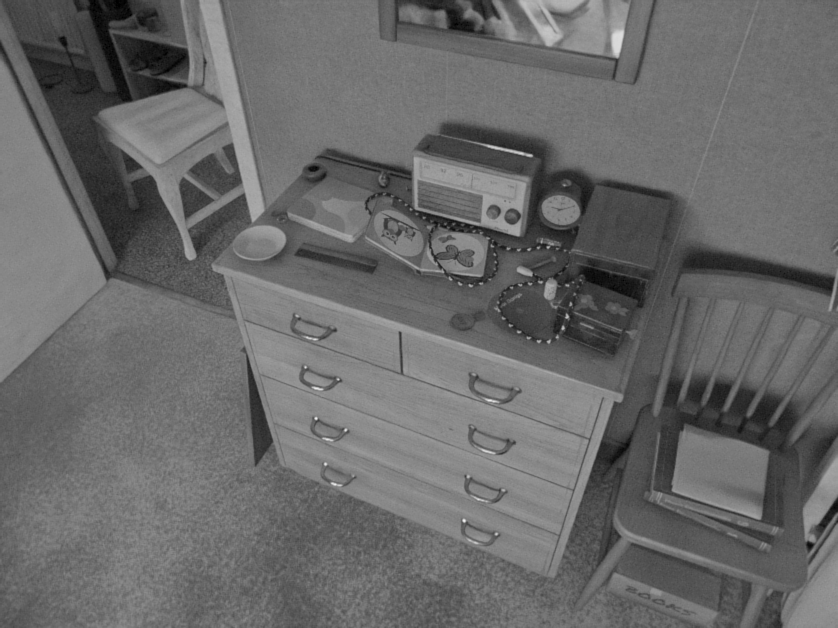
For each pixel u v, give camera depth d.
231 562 1.790
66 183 2.313
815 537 1.539
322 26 1.410
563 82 1.270
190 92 2.653
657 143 1.272
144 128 2.458
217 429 2.093
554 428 1.254
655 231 1.236
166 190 2.407
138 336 2.381
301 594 1.726
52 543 1.835
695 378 1.633
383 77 1.431
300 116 1.603
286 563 1.784
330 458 1.745
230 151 3.234
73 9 3.538
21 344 2.267
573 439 1.252
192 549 1.816
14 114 2.017
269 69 1.546
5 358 2.221
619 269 1.193
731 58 1.119
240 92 1.622
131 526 1.867
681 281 1.315
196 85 2.738
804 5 1.025
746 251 1.346
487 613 1.686
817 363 1.455
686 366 1.620
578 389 1.151
